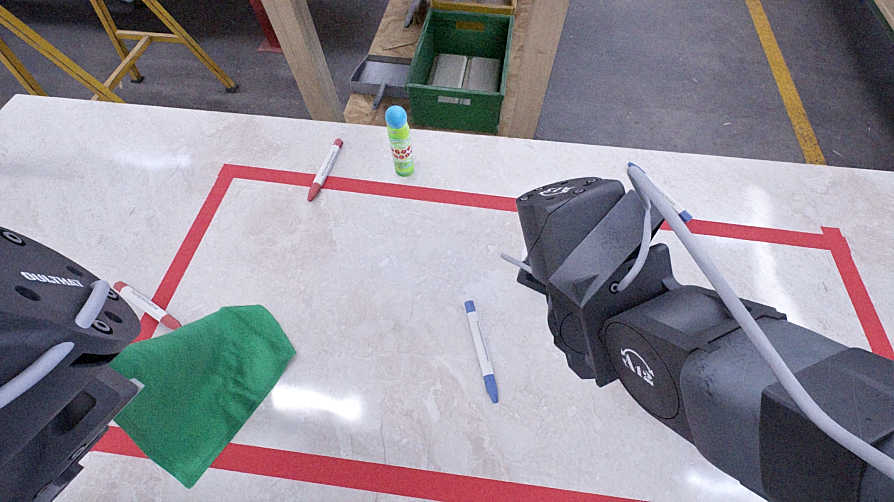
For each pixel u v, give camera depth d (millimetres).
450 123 1241
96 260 517
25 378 99
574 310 234
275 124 638
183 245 527
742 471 146
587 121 1603
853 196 555
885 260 505
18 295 103
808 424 116
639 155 597
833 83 1700
